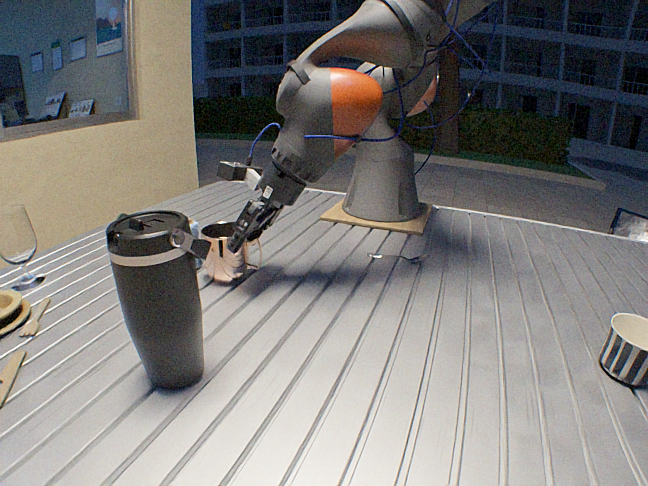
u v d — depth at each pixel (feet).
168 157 8.863
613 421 1.152
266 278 2.242
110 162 7.202
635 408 1.167
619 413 1.155
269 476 1.016
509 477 0.975
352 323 1.818
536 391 1.380
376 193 3.152
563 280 2.263
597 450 1.016
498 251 2.719
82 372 1.362
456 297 2.065
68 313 1.762
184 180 9.607
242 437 1.154
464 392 1.410
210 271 2.093
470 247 2.883
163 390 1.329
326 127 1.727
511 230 3.194
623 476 0.914
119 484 0.918
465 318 1.863
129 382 1.348
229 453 1.087
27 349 1.442
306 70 1.690
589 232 3.272
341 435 1.179
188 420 1.203
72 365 1.393
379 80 2.800
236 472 1.058
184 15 8.079
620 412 1.159
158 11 7.278
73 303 1.858
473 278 2.290
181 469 1.044
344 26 1.680
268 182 1.907
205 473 1.005
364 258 2.549
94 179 6.894
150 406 1.243
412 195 3.239
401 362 1.543
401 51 1.716
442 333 1.739
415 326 1.796
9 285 1.982
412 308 1.954
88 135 6.512
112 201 7.465
